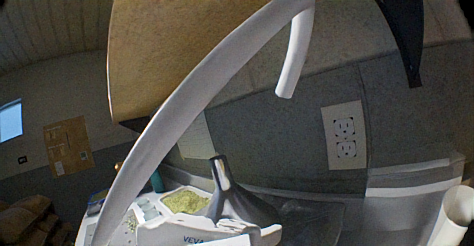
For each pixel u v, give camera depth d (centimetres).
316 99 22.6
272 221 17.4
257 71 29.6
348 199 18.6
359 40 14.7
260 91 30.2
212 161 18.8
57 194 92.7
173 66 33.1
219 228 6.6
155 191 63.5
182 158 65.8
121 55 19.8
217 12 17.9
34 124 79.3
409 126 11.3
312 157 25.0
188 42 24.5
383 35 11.4
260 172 34.9
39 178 73.9
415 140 10.5
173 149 72.0
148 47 21.3
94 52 157.3
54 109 109.3
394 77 12.1
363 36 14.0
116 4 9.5
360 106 17.1
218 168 18.7
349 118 18.6
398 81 11.7
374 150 16.4
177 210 42.5
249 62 30.4
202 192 51.8
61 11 52.4
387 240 10.1
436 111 6.8
